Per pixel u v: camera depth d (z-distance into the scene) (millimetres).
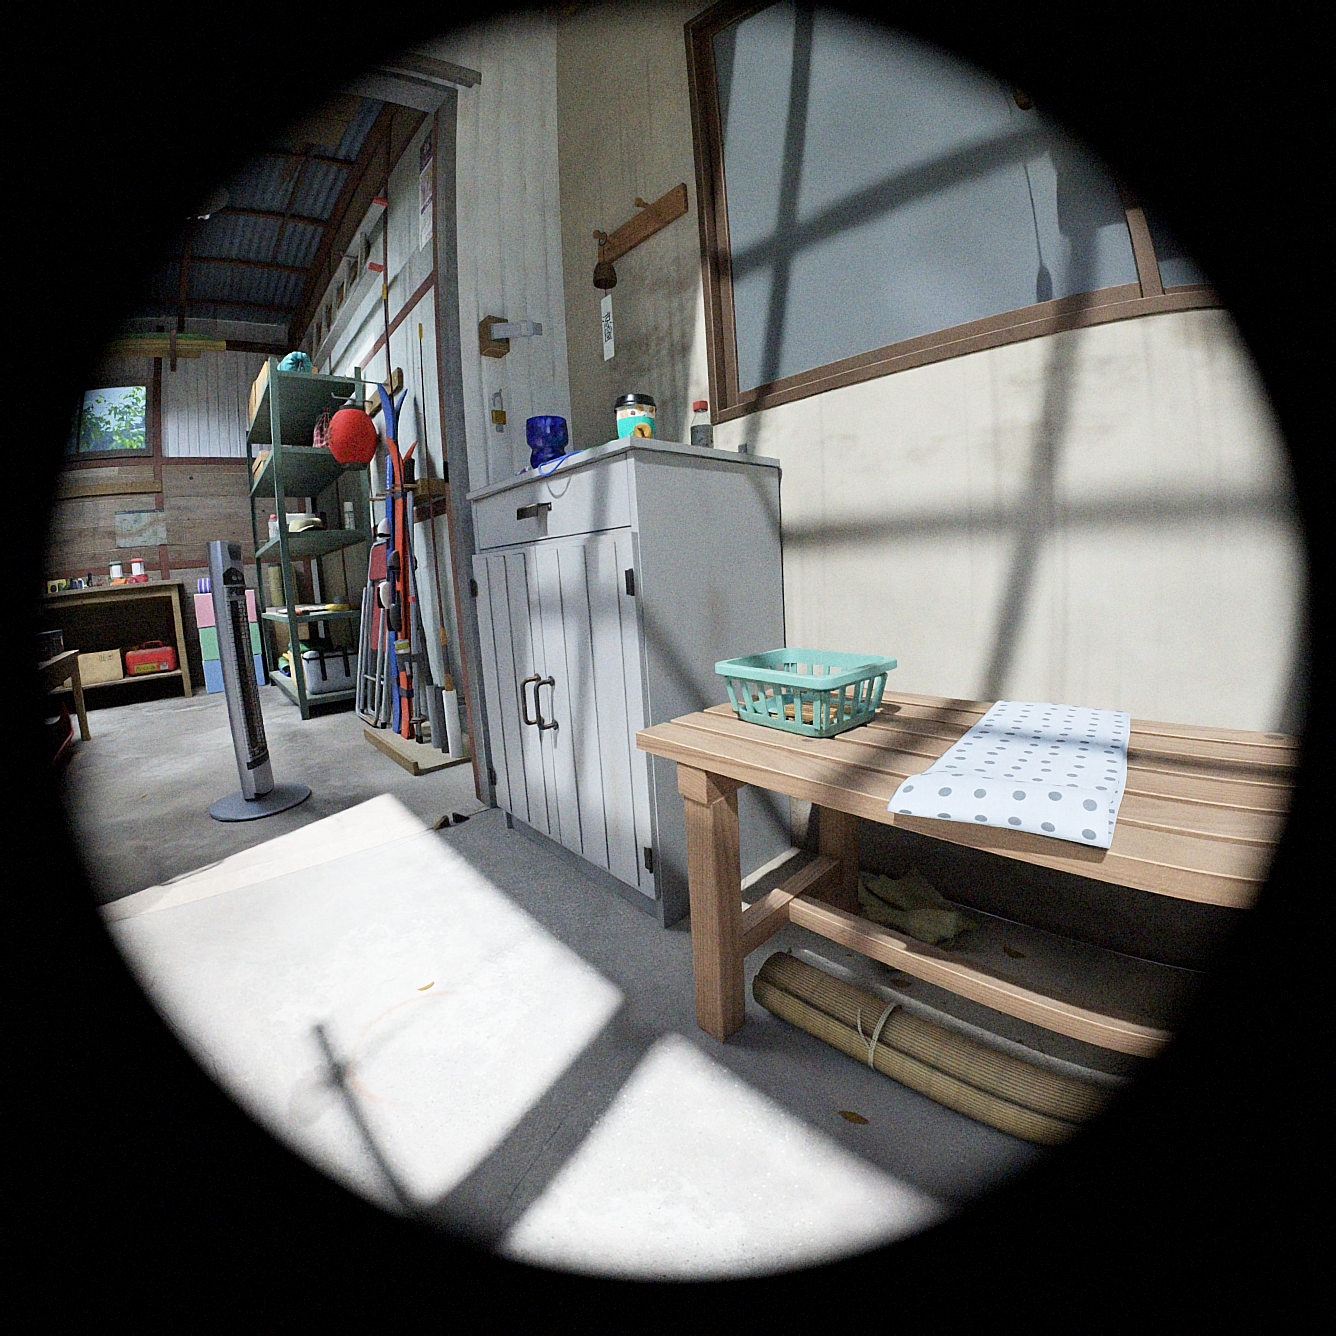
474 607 1483
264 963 867
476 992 822
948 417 891
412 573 1989
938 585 941
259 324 4075
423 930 984
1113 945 773
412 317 2233
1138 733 590
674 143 1231
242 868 1201
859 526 1035
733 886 702
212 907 1029
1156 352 661
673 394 1343
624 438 869
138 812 1503
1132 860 344
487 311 1460
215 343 3412
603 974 860
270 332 4141
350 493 3221
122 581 3250
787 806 1214
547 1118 599
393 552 2157
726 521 1035
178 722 2719
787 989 718
